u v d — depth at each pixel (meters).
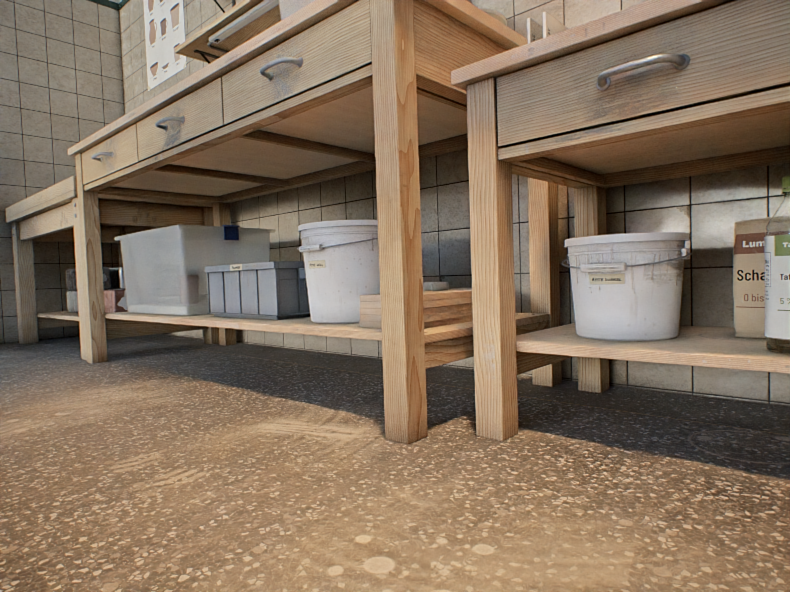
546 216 1.400
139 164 1.737
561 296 1.489
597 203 1.309
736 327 0.970
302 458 0.924
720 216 1.215
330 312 1.330
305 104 1.157
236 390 1.516
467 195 1.685
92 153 2.014
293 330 1.300
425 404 1.013
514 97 0.926
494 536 0.628
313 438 1.037
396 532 0.646
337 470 0.861
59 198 2.307
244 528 0.671
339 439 1.025
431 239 1.794
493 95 0.951
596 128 0.836
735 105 0.709
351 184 2.049
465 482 0.793
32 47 3.106
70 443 1.061
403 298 0.966
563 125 0.868
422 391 1.006
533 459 0.879
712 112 0.727
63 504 0.765
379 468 0.863
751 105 0.697
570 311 1.475
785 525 0.630
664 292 0.957
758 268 0.935
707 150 1.052
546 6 1.473
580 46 0.835
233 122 1.346
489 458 0.891
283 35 1.147
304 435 1.059
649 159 1.120
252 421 1.178
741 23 0.696
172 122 1.554
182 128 1.514
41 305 3.142
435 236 1.782
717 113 0.723
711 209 1.227
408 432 0.977
